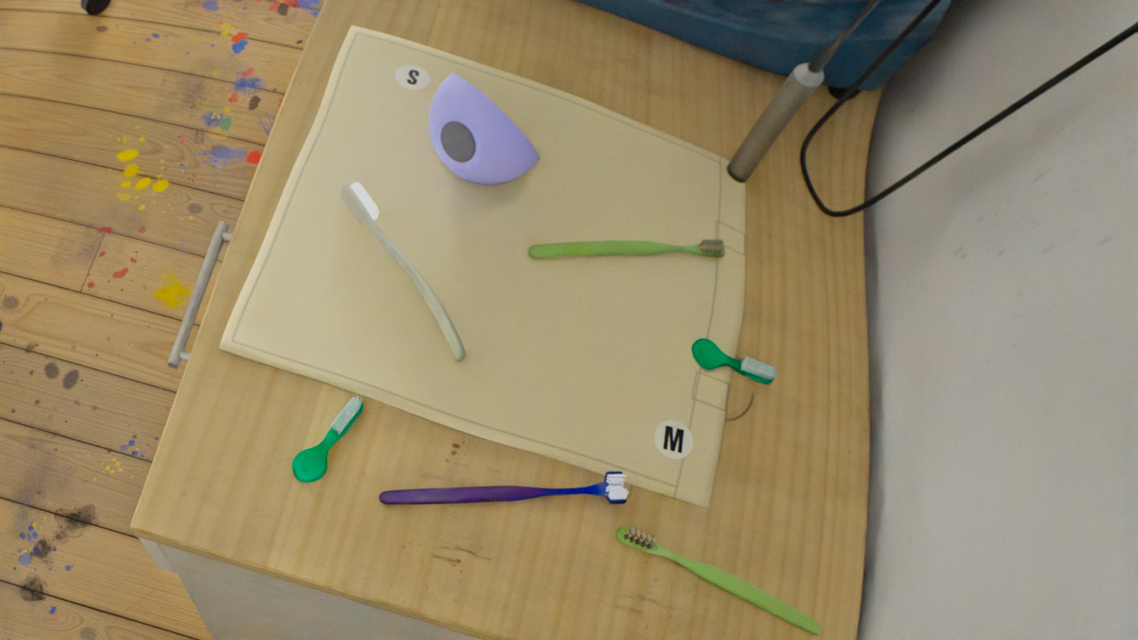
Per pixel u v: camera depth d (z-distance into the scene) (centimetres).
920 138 68.0
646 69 71.7
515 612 58.9
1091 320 48.7
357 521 60.5
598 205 67.2
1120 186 52.0
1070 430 46.5
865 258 70.9
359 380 63.1
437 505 60.8
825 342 64.7
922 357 59.1
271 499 60.9
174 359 72.5
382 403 62.8
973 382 53.1
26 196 156.8
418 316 64.4
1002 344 52.2
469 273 65.4
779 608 58.3
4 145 159.9
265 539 60.1
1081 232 52.0
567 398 62.8
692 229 66.8
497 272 65.4
